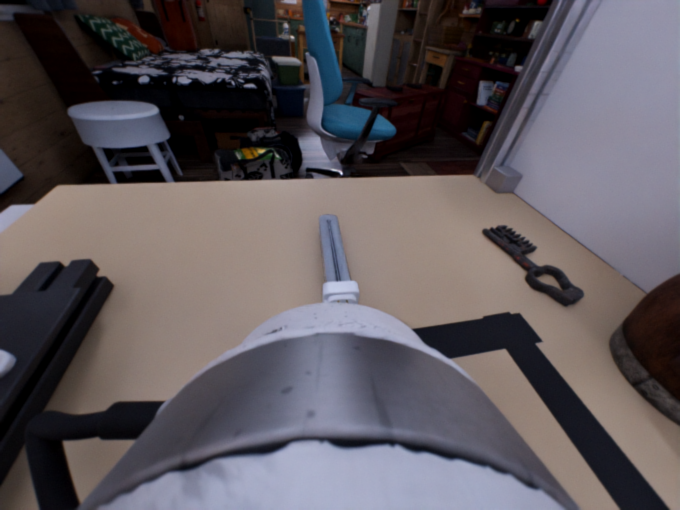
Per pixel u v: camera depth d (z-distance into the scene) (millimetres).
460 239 360
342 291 232
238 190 411
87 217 334
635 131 306
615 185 329
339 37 3890
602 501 166
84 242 300
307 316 81
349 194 428
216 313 245
